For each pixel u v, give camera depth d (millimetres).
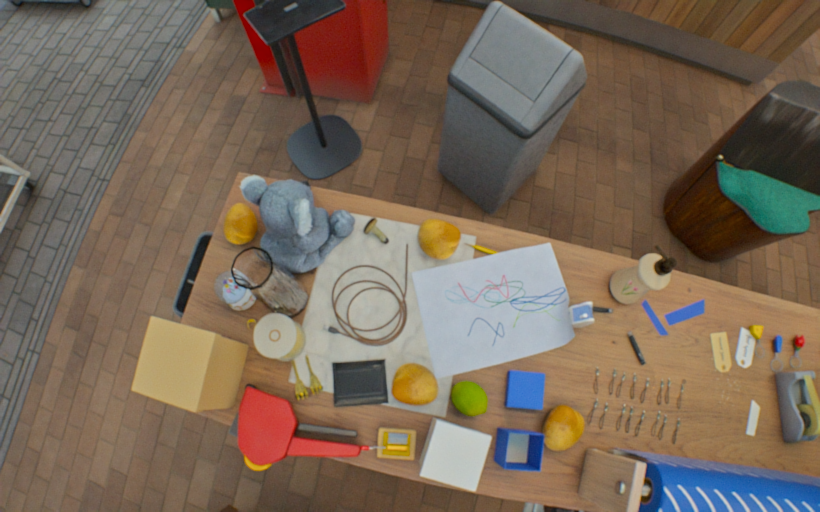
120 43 2248
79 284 1728
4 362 1602
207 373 590
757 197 1318
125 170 1920
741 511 461
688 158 1901
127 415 1539
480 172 1581
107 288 1719
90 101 2098
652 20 1914
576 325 720
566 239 1764
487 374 726
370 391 706
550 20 2179
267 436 647
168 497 1435
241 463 1488
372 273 788
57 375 1586
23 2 2495
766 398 690
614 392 709
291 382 725
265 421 657
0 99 2152
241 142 1946
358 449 663
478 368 729
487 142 1393
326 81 1899
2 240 1812
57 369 1595
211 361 599
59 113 2080
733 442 666
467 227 815
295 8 1057
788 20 1618
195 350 593
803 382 666
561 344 732
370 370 718
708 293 764
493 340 744
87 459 1472
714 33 1838
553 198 1829
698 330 740
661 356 727
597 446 680
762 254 1730
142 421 1535
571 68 1051
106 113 2055
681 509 470
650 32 1990
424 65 2081
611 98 2016
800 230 1274
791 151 1238
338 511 1433
